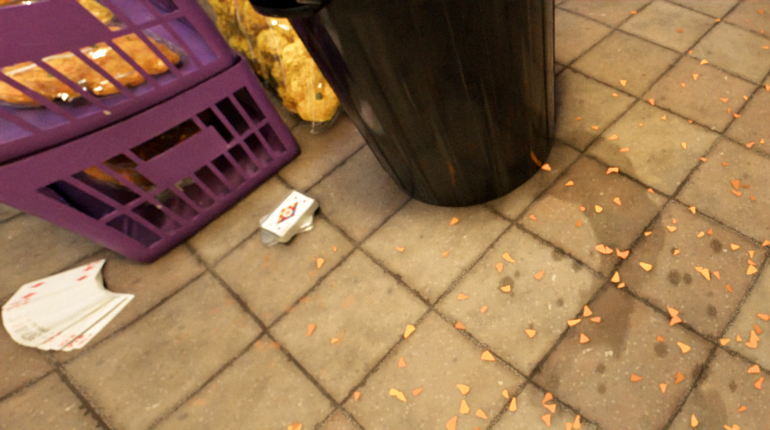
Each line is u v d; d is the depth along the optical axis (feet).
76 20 1.899
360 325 2.354
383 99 2.084
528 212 2.856
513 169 2.795
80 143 2.048
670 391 2.237
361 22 1.741
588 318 2.457
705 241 2.776
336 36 1.795
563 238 2.753
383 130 2.280
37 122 2.080
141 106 2.172
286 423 2.019
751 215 2.904
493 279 2.570
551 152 3.161
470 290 2.521
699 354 2.358
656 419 2.152
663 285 2.592
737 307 2.524
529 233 2.764
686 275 2.635
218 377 2.127
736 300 2.550
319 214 2.778
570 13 4.227
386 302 2.447
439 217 2.807
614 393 2.221
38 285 2.387
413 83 2.023
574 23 4.125
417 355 2.279
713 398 2.221
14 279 2.424
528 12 2.146
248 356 2.201
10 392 2.077
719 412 2.179
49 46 1.879
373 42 1.824
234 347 2.225
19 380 2.108
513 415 2.130
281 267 2.533
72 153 2.043
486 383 2.217
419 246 2.676
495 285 2.548
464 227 2.770
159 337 2.237
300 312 2.372
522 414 2.136
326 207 2.814
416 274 2.563
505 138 2.567
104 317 2.292
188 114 2.338
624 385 2.248
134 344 2.211
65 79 1.947
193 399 2.058
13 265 2.476
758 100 3.567
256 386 2.113
